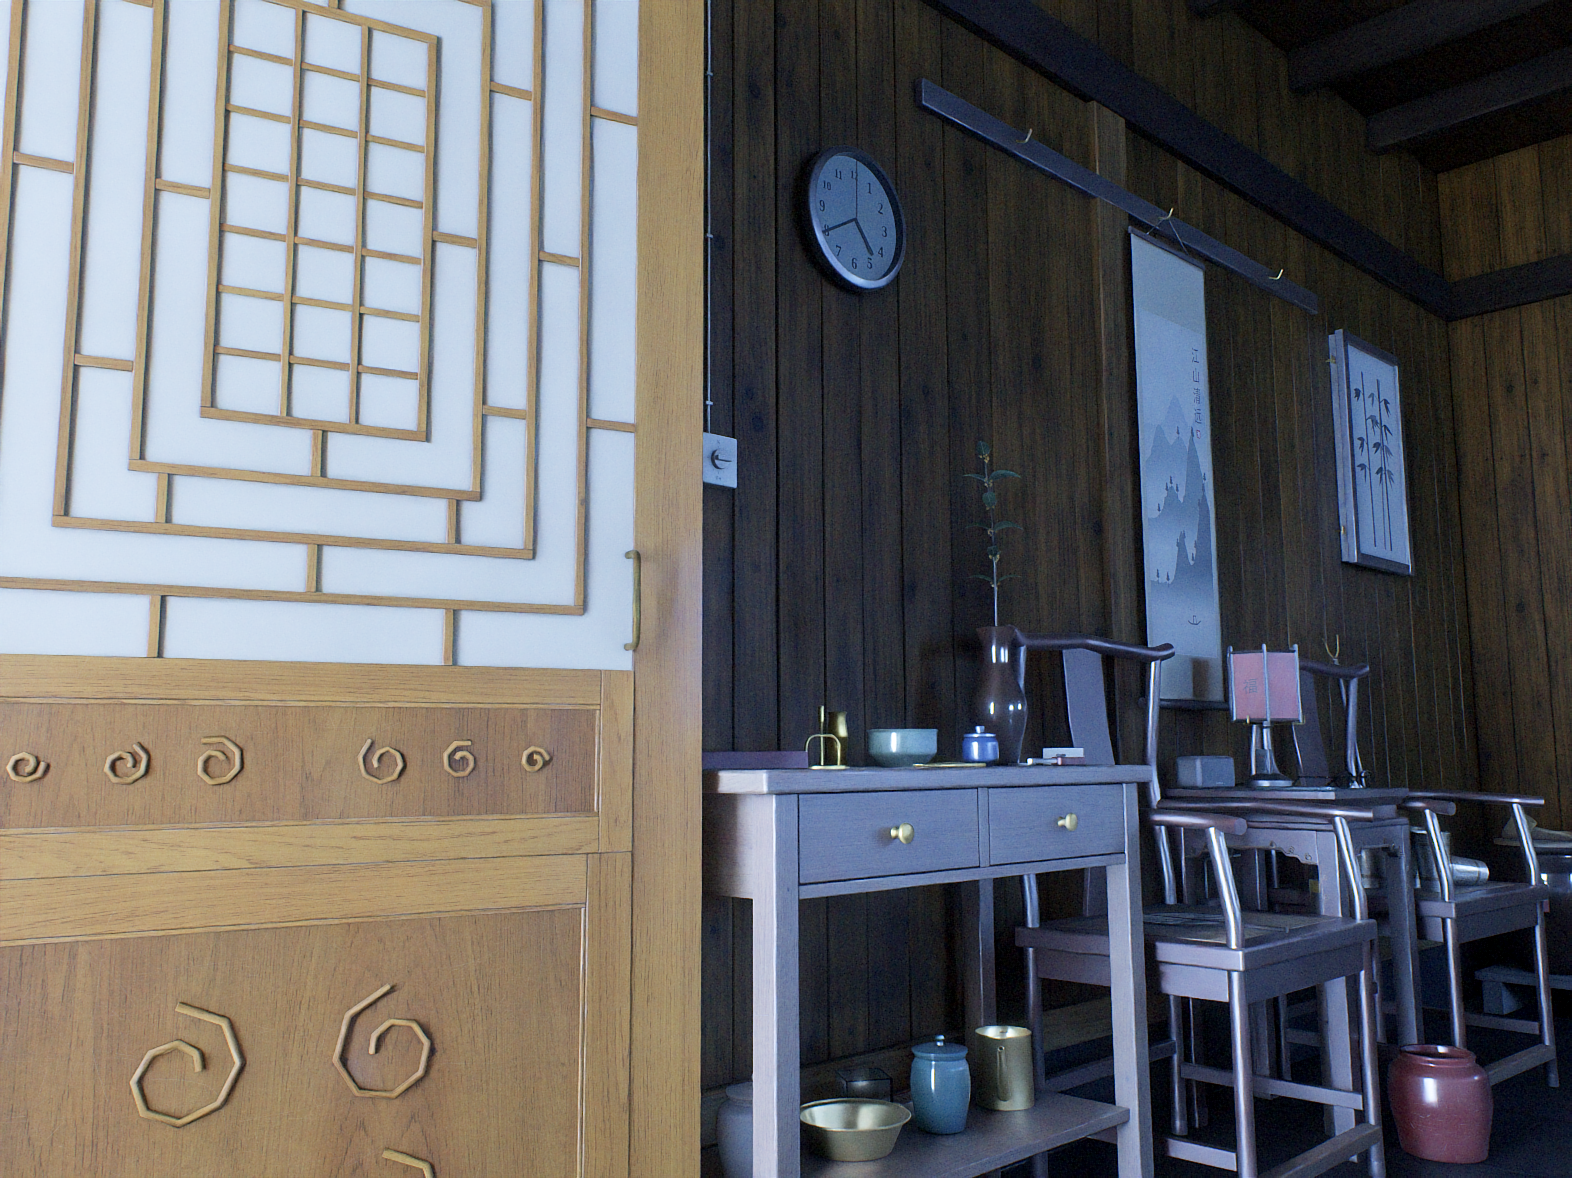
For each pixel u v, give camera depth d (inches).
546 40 69.19
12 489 55.09
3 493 54.92
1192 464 133.07
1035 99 122.45
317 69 63.09
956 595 106.91
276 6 62.67
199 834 56.73
